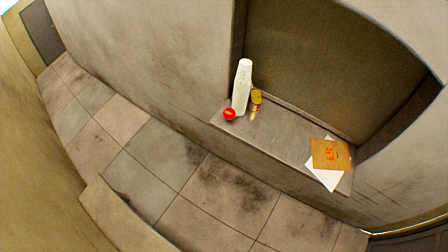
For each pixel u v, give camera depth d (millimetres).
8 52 1244
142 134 1980
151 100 1753
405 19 184
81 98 2395
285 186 1438
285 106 955
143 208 1491
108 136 1965
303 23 553
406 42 226
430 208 339
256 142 842
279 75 830
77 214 858
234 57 780
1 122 535
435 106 218
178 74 1108
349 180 688
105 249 757
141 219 1043
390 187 605
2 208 216
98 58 1847
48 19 2587
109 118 2128
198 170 1732
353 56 503
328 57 589
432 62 168
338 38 499
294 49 671
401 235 616
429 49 158
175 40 871
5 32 1264
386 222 807
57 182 954
